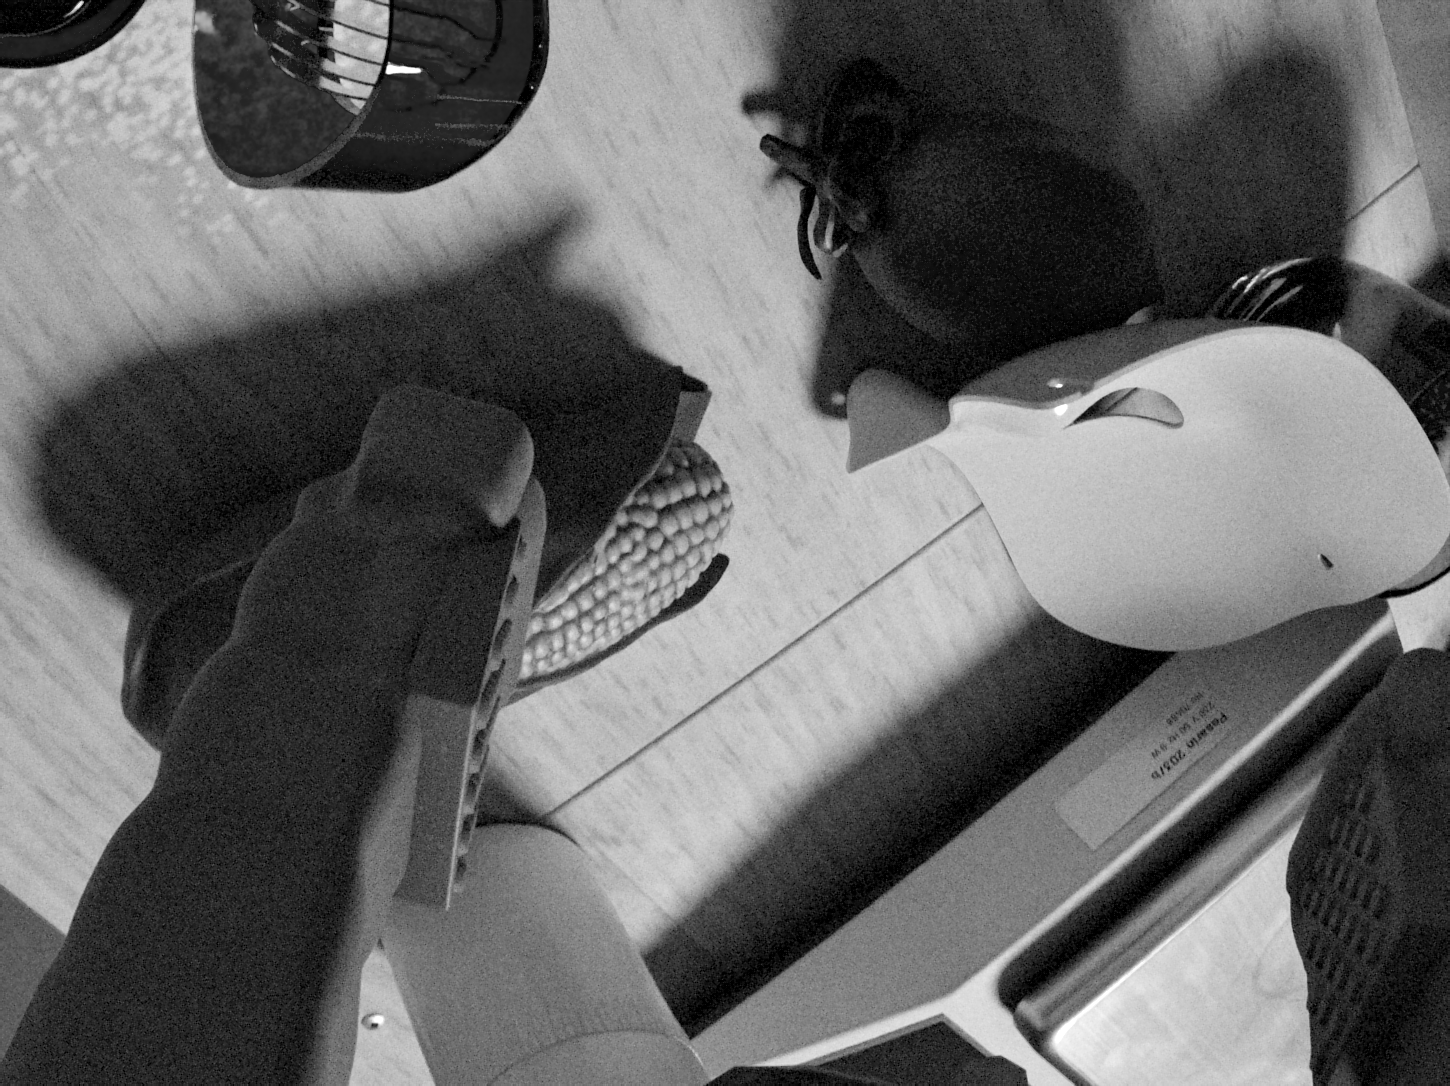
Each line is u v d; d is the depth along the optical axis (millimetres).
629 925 392
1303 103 441
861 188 333
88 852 286
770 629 388
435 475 119
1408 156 478
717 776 394
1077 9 382
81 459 266
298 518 117
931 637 424
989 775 460
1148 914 400
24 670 267
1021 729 461
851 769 423
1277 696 430
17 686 267
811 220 356
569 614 283
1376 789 128
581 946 322
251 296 280
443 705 97
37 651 268
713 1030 391
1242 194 438
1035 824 420
